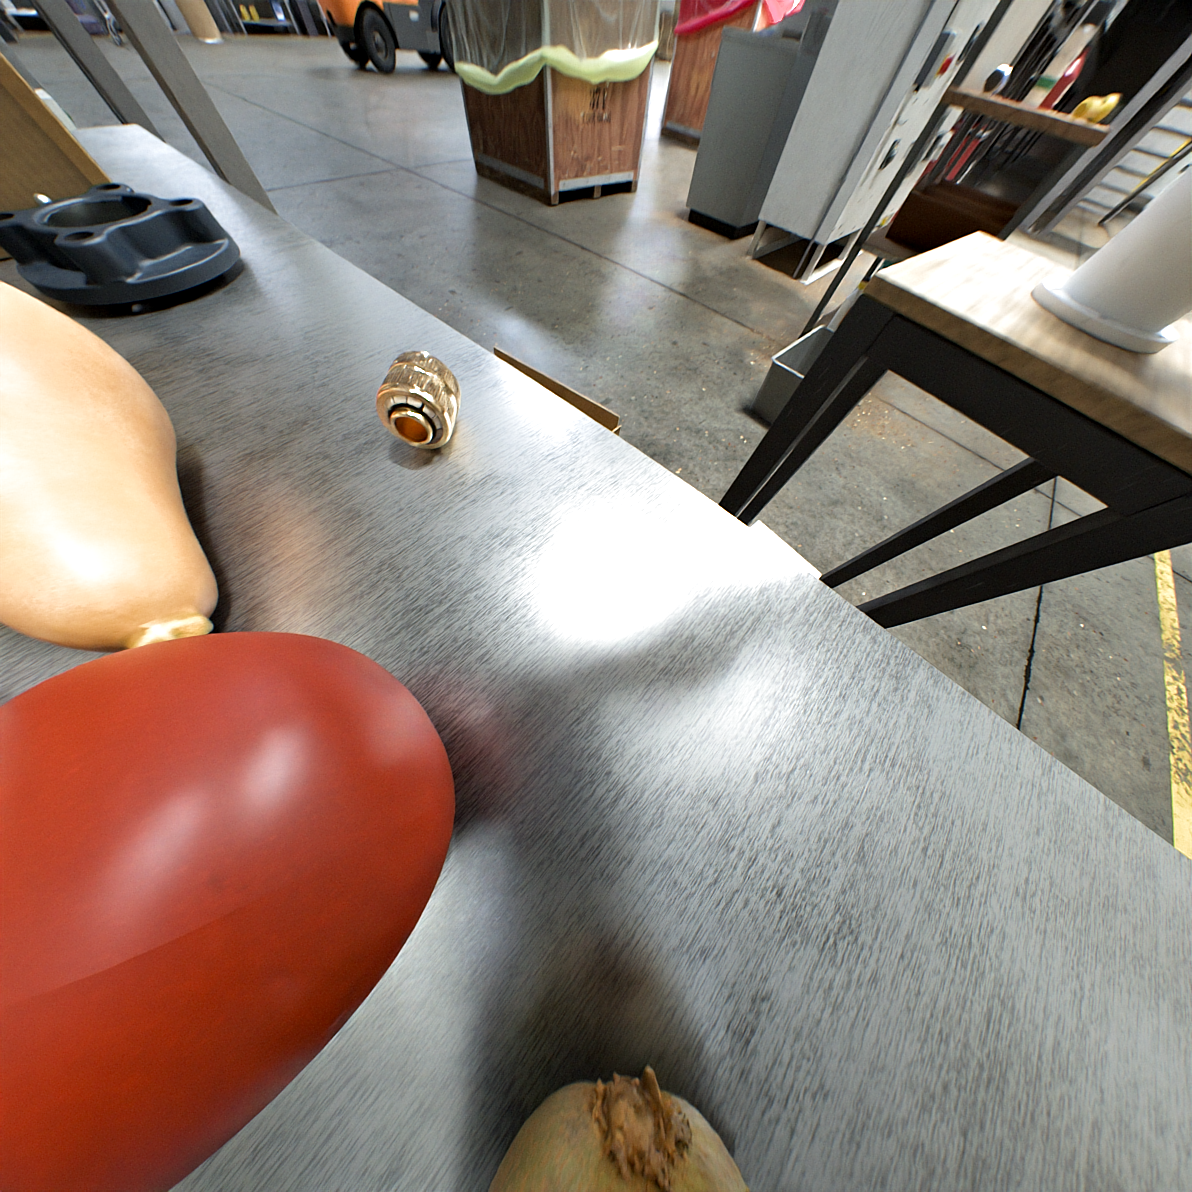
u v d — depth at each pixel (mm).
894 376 1736
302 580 89
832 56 1498
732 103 1953
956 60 1585
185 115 474
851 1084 55
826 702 87
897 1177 50
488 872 65
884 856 72
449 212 2240
